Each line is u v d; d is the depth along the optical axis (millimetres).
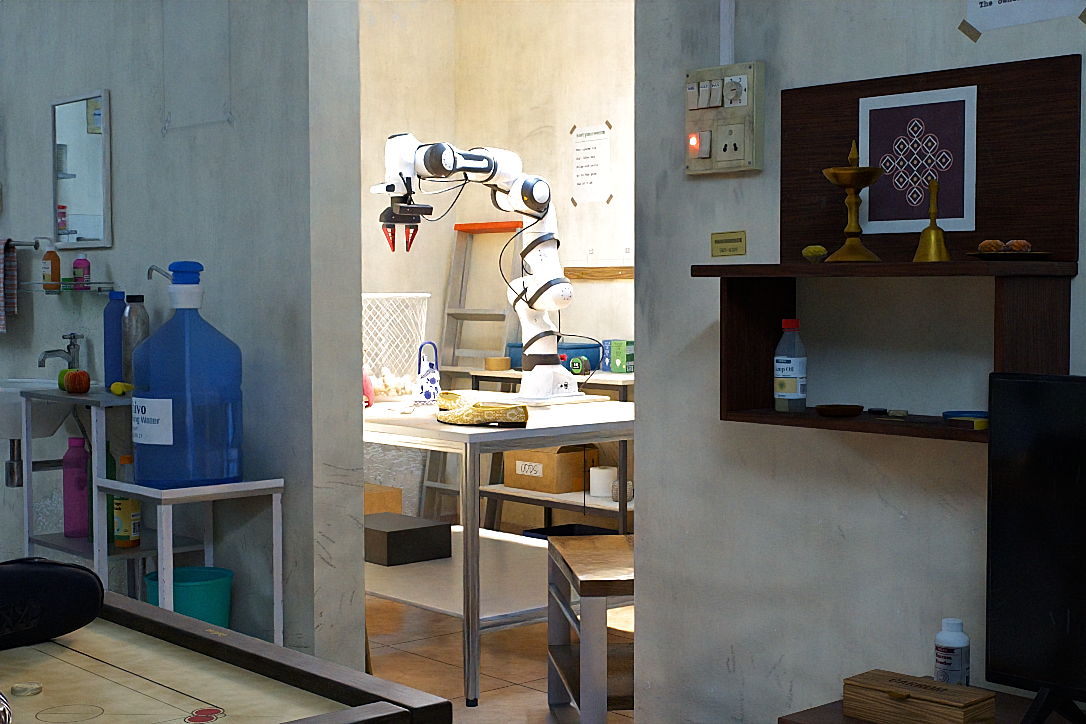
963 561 2448
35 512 5078
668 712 2947
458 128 6650
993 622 2166
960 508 2449
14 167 5103
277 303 3930
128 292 4534
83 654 1804
